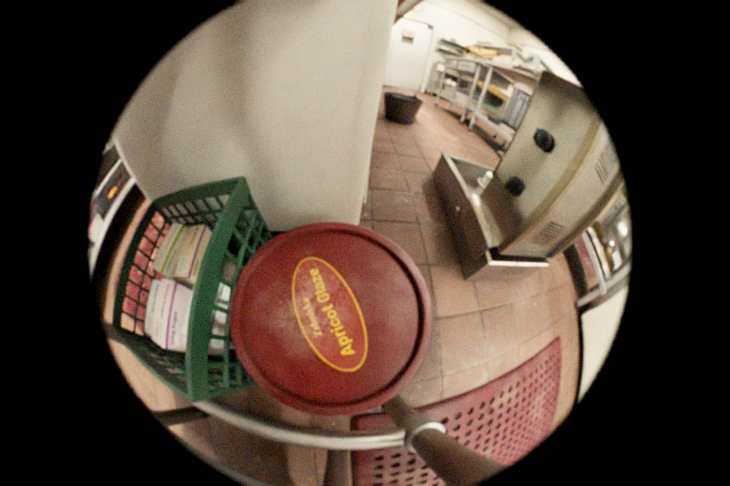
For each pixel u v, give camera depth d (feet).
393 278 0.678
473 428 0.649
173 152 0.513
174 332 0.489
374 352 0.519
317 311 0.584
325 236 0.762
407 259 0.703
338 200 1.039
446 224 1.917
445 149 3.148
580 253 1.995
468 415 0.751
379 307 0.611
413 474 0.401
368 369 0.484
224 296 0.728
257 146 0.665
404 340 0.546
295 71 0.397
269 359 0.465
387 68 8.502
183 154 0.556
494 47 2.054
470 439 0.572
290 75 0.407
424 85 9.279
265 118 0.551
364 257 0.720
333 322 0.568
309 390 0.424
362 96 0.522
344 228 0.765
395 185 2.209
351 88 0.487
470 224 1.414
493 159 3.463
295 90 0.469
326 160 0.788
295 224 1.228
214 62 0.231
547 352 0.949
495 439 0.471
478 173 1.975
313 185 0.924
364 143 0.736
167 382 0.185
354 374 0.472
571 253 1.948
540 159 0.625
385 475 0.424
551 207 0.588
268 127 0.592
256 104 0.482
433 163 2.687
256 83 0.399
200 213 0.903
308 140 0.683
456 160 2.055
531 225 0.751
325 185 0.931
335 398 0.416
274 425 0.364
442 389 0.967
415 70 8.388
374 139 2.995
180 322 0.563
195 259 0.787
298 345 0.510
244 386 0.534
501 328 1.237
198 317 0.397
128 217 1.571
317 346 0.515
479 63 2.600
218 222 0.589
